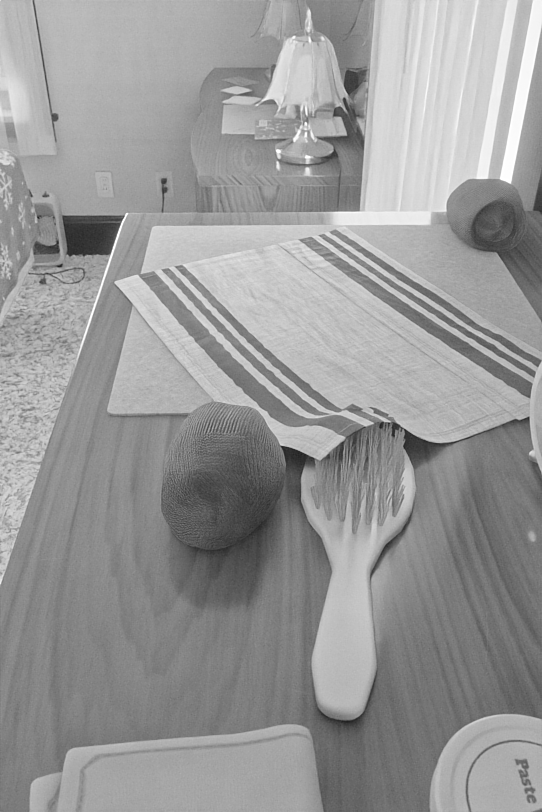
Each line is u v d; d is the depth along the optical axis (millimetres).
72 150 3214
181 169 3276
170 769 305
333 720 348
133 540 440
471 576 419
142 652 377
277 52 3015
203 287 694
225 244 776
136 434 521
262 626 391
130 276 719
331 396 554
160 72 3045
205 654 377
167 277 710
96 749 310
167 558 428
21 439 2383
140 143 3206
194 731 343
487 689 362
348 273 718
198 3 2905
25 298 3152
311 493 460
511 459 502
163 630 388
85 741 339
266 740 315
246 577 417
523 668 372
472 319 646
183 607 400
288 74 1925
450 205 778
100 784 300
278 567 424
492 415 537
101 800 295
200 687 362
